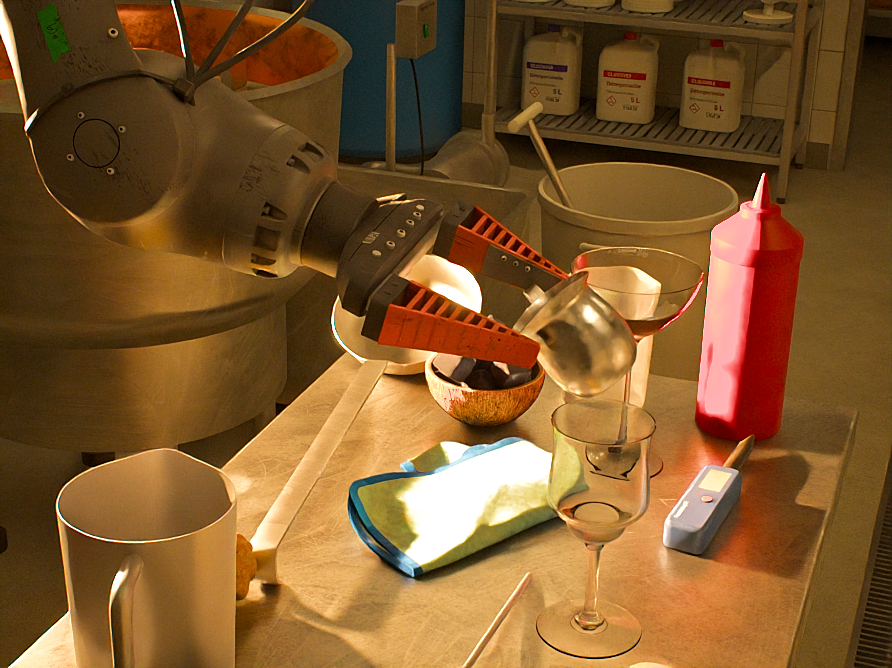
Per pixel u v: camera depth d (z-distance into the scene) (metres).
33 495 3.076
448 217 1.067
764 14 4.812
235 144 1.004
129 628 0.904
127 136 0.965
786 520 1.275
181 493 1.048
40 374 2.561
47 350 2.540
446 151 4.346
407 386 1.497
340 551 1.213
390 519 1.243
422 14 4.028
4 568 2.825
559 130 5.072
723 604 1.157
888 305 4.131
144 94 0.967
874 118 5.912
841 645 2.664
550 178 3.465
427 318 0.957
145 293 2.420
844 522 3.055
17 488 3.100
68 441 2.600
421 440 1.392
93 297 2.404
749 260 1.338
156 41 3.011
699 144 4.940
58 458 3.222
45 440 2.608
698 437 1.411
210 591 0.972
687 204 3.582
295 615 1.130
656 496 1.308
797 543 1.242
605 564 1.205
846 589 2.829
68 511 1.000
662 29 5.294
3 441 3.286
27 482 3.124
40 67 0.974
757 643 1.111
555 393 1.491
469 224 1.099
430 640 1.105
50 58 0.971
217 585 0.976
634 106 5.118
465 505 1.248
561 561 1.208
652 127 5.418
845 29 5.088
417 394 1.481
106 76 0.960
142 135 0.966
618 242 3.250
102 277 2.391
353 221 1.010
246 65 2.957
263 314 2.629
